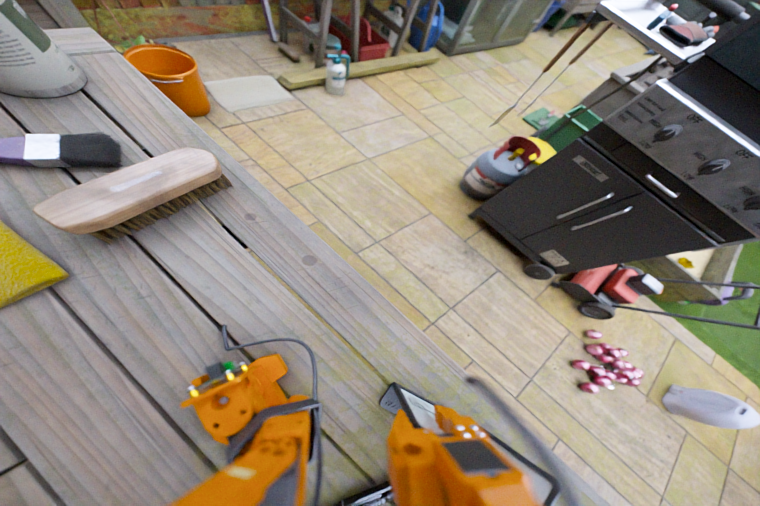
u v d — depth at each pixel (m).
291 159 1.242
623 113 0.639
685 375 1.310
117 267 0.254
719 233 0.705
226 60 1.399
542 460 0.065
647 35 0.567
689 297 1.356
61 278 0.237
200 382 0.181
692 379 1.312
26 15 0.261
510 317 1.190
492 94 1.951
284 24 1.463
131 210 0.241
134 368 0.226
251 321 0.264
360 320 0.292
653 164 0.689
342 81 1.431
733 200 0.616
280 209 0.323
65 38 0.346
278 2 1.476
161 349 0.236
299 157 1.259
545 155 1.376
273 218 0.316
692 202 0.690
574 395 1.112
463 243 1.297
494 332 1.138
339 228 1.154
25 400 0.201
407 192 1.347
